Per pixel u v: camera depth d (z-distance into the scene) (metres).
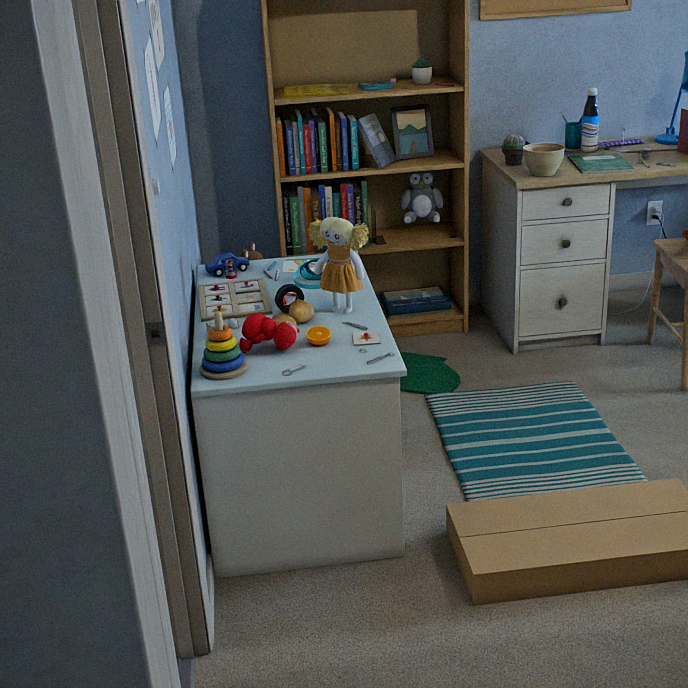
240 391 2.525
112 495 0.211
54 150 0.180
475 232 4.397
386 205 4.269
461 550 2.698
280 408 2.569
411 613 2.591
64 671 0.226
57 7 0.525
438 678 2.369
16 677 0.224
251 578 2.762
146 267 2.042
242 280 3.209
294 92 3.829
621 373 3.818
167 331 2.120
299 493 2.685
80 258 0.200
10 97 0.174
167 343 2.124
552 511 2.805
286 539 2.744
